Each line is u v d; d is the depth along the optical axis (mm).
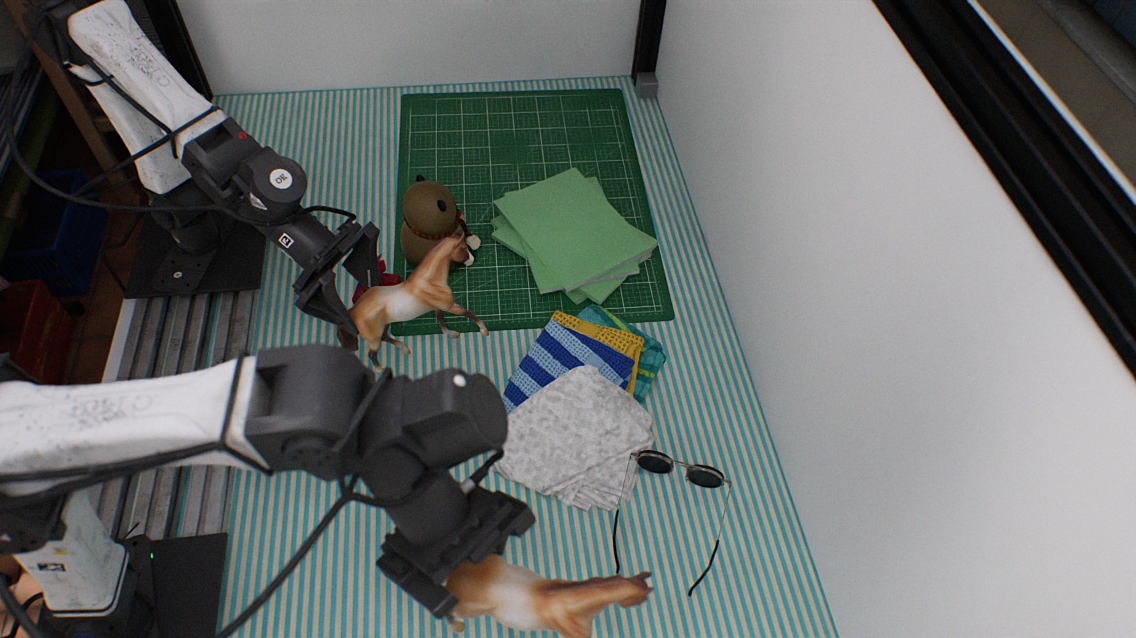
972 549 654
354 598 932
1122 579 500
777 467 1064
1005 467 604
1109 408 499
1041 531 570
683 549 987
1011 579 608
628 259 1236
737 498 1034
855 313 821
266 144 1422
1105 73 1325
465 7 1426
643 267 1275
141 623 833
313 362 510
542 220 1280
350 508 1001
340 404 501
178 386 505
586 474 1014
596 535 993
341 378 512
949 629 698
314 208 922
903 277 724
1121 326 438
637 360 1118
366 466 520
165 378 512
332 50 1459
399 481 557
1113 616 510
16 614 451
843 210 828
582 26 1493
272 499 1004
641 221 1340
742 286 1158
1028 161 497
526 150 1440
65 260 2135
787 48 932
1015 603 606
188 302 1143
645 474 1049
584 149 1449
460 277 1244
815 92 869
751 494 1038
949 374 666
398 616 921
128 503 979
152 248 1196
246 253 1198
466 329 1182
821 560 960
